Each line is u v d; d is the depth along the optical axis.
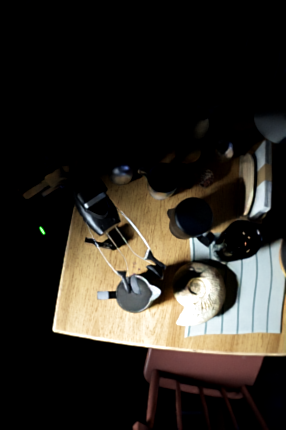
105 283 0.862
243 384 1.069
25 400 1.426
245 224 0.777
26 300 1.548
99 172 0.929
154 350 1.093
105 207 0.709
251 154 0.961
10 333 1.506
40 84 1.819
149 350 1.094
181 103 0.989
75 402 1.440
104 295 0.761
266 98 0.935
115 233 0.893
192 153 0.901
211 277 0.837
